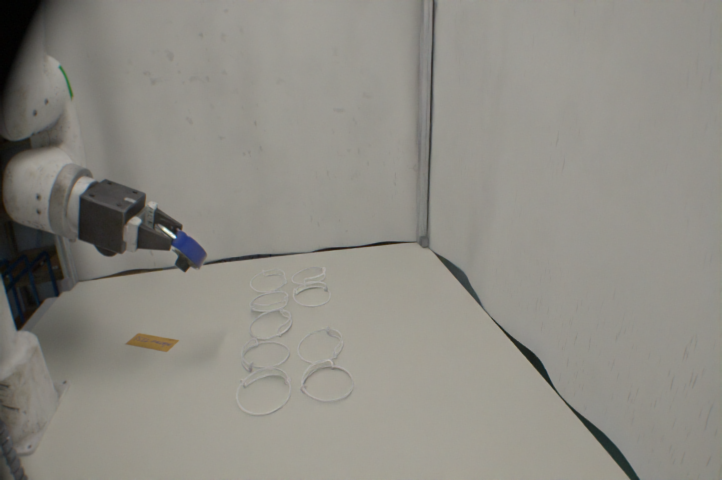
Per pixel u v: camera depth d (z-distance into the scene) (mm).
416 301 705
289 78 761
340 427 449
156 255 794
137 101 685
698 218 309
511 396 499
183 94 716
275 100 764
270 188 820
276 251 874
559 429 452
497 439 439
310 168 838
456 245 828
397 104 843
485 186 664
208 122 751
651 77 334
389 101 840
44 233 1889
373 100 836
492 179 629
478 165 695
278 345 582
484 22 626
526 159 534
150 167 732
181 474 384
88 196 423
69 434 412
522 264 571
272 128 779
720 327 293
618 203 387
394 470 401
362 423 455
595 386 448
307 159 828
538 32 478
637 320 388
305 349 575
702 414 314
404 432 445
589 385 456
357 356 563
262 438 431
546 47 470
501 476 397
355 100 821
